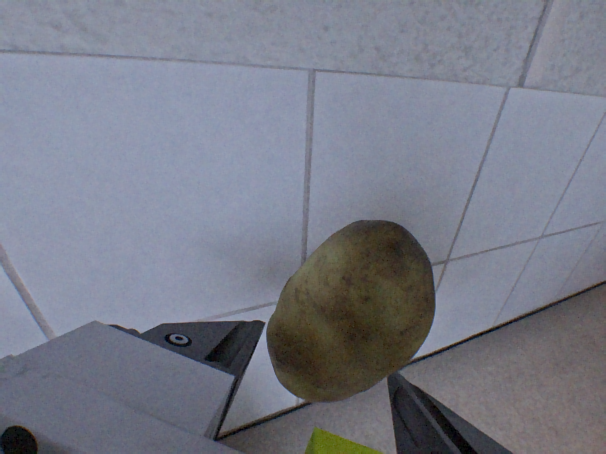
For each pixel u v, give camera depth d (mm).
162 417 50
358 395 284
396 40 146
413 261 78
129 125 112
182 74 111
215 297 171
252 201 149
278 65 131
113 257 135
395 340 83
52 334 142
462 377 306
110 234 130
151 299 154
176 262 149
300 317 101
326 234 180
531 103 196
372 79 142
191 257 151
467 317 326
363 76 140
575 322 388
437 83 158
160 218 135
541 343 352
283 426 255
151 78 108
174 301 161
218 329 100
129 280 144
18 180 107
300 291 102
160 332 81
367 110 150
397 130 163
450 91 164
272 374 231
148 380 57
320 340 96
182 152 125
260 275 176
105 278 139
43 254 122
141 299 152
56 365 53
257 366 218
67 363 54
